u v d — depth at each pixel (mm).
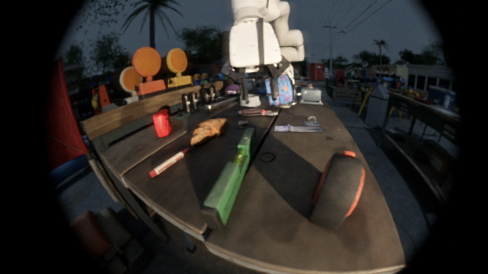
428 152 803
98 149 336
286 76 543
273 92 255
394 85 2212
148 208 608
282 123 445
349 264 74
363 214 124
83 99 2152
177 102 749
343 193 103
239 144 246
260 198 180
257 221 145
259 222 144
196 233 133
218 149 313
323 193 114
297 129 390
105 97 606
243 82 253
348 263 75
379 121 1963
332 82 5191
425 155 729
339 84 4657
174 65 807
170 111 721
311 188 187
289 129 379
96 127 324
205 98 743
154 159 272
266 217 150
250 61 239
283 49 750
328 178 118
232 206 168
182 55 856
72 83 1714
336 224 106
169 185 200
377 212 118
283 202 170
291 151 289
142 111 535
